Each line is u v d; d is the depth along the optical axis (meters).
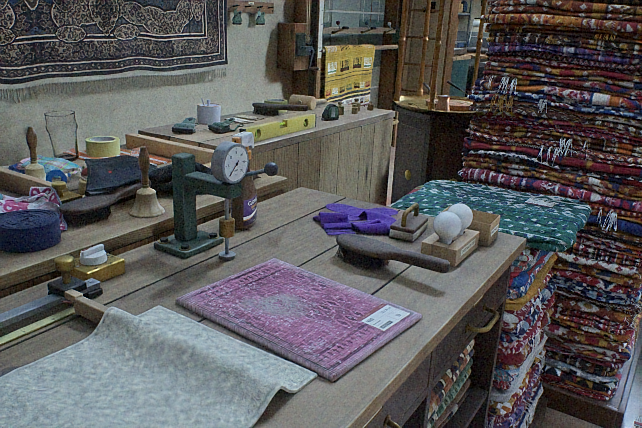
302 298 1.057
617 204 1.847
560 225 1.573
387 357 0.906
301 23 4.510
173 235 1.306
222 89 4.130
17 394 0.753
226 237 1.207
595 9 1.768
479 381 1.556
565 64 1.862
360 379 0.849
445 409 1.386
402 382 0.889
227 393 0.778
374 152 2.749
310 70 4.676
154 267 1.177
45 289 1.067
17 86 2.877
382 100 6.078
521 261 1.540
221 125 2.155
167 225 1.396
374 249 1.201
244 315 0.989
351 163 2.584
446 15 6.198
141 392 0.791
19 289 1.107
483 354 1.530
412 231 1.364
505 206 1.723
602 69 1.819
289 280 1.125
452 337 1.144
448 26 6.216
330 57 4.801
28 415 0.715
